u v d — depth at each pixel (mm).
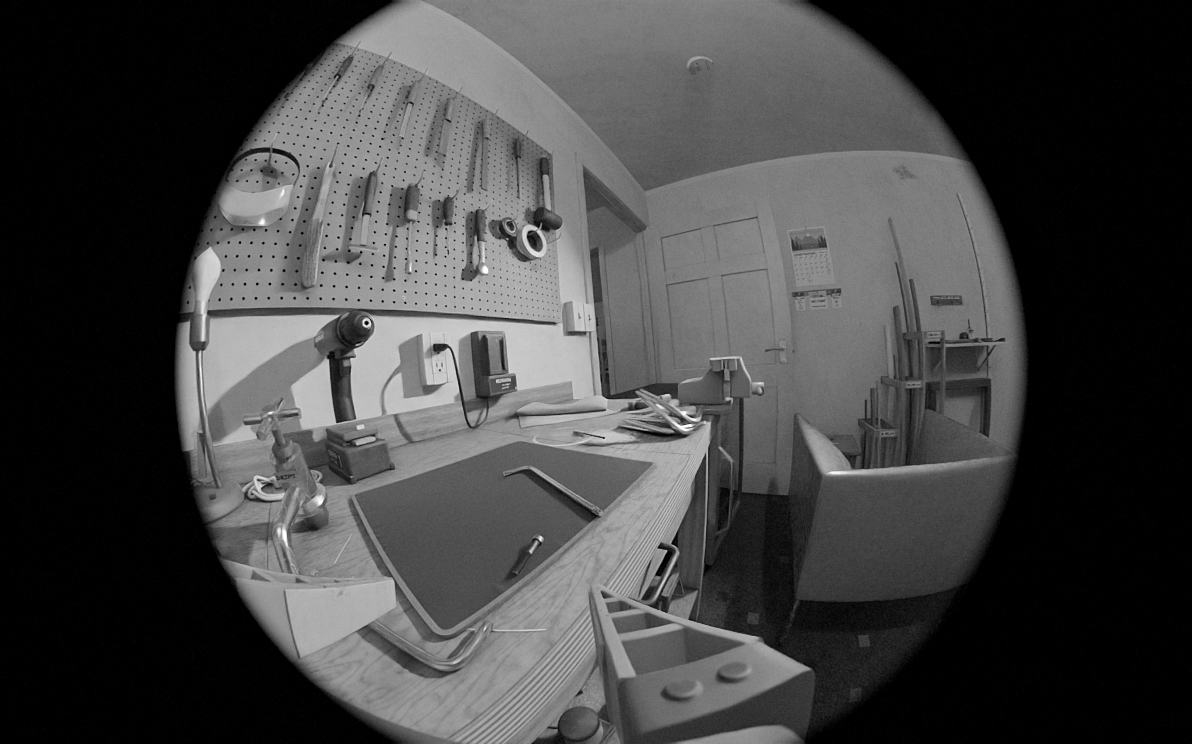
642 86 953
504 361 694
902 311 1150
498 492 280
